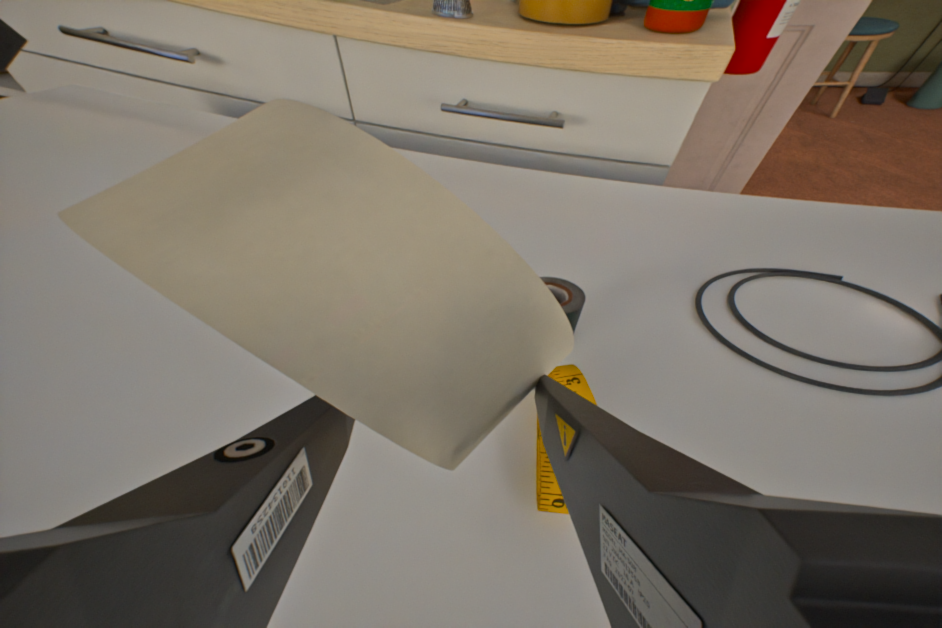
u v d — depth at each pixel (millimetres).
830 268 445
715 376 333
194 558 63
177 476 73
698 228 495
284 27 666
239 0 638
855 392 327
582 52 574
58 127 573
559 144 683
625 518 79
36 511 247
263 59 707
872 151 2546
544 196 537
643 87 604
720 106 1391
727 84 1348
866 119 2902
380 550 234
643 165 680
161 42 734
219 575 69
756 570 52
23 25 779
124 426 281
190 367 315
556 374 294
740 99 1373
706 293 408
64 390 299
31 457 267
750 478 275
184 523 60
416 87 675
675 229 491
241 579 75
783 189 2205
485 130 695
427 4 645
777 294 411
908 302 410
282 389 304
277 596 88
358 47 657
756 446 291
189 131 601
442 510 249
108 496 252
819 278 427
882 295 409
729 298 398
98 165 516
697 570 62
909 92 3262
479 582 226
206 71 748
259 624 83
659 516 69
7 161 505
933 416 320
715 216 516
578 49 573
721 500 59
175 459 266
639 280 418
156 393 299
